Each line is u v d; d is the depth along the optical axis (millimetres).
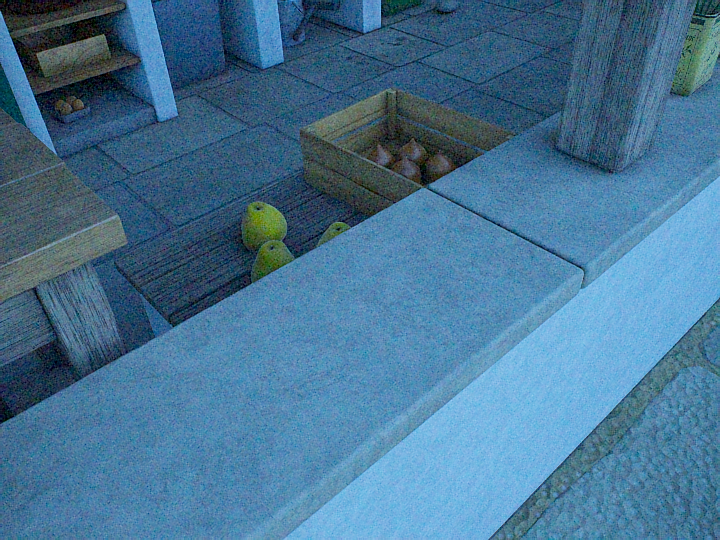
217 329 751
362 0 3169
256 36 2859
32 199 691
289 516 575
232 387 681
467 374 704
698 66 1147
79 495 588
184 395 675
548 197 942
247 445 623
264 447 621
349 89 2749
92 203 680
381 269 826
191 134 2475
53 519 570
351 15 3280
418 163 1354
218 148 2379
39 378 1283
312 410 654
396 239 875
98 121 2435
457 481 890
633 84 888
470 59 2960
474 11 3487
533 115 2494
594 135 973
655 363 1467
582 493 1241
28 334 706
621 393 1365
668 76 933
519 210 918
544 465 1194
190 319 766
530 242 871
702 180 982
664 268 1121
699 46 1124
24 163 753
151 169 2285
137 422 650
